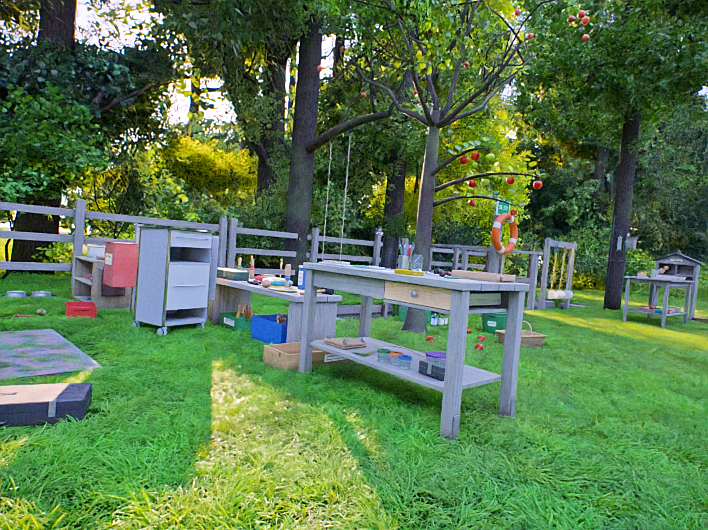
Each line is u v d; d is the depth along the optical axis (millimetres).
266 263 9677
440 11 4073
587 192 18468
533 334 4729
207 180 11353
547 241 8045
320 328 3582
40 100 6060
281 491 1523
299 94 8013
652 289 8283
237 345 3557
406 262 2910
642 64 8753
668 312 7387
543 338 4573
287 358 2956
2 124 5924
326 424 2133
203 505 1384
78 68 7367
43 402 1936
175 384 2502
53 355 2955
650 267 16814
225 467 1644
